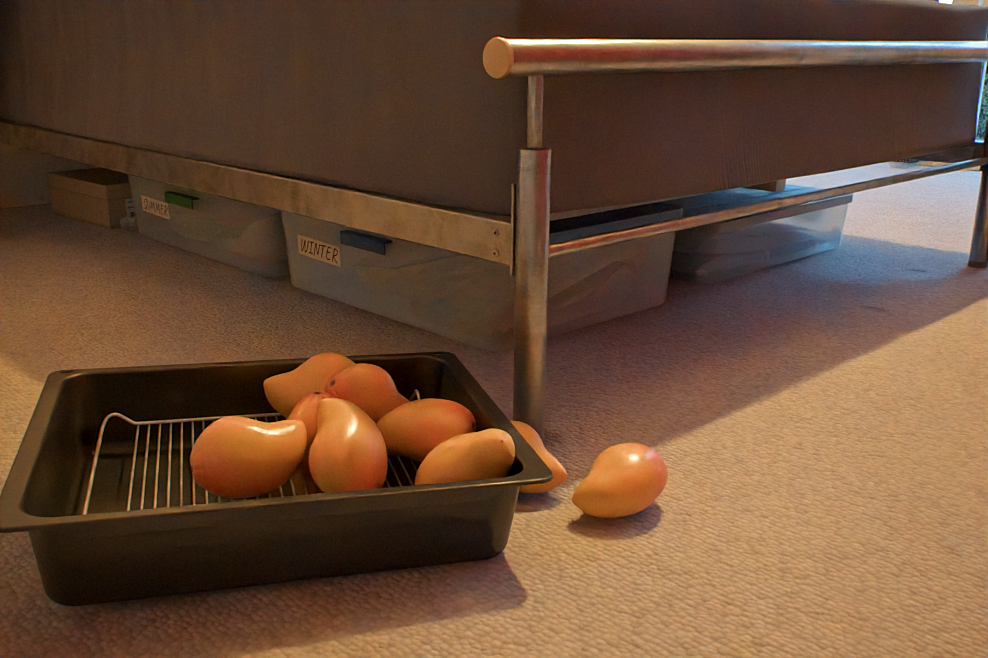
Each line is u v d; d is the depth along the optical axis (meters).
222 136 1.544
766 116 1.410
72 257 2.079
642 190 1.234
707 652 0.768
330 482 0.903
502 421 0.983
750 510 0.999
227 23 1.493
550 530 0.955
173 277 1.919
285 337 1.550
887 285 1.911
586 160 1.174
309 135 1.380
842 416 1.249
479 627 0.798
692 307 1.743
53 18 1.964
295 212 1.416
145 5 1.669
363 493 0.814
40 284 1.857
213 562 0.809
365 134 1.289
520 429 1.034
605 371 1.407
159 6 1.634
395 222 1.251
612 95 1.180
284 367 1.132
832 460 1.119
